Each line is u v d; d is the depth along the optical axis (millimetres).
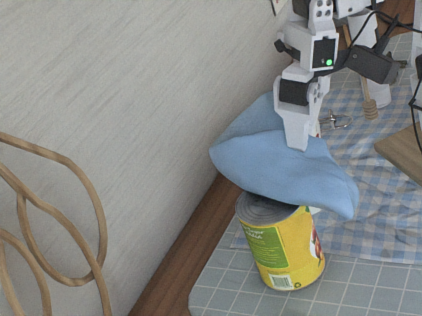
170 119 878
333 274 701
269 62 1150
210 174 971
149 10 835
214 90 981
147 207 833
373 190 794
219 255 783
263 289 714
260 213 663
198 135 941
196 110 936
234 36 1036
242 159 675
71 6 709
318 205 637
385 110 931
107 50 763
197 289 746
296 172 651
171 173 880
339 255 721
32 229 661
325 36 616
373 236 728
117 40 779
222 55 1002
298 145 674
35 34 663
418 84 707
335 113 965
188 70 917
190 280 809
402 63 1016
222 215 898
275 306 688
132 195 805
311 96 629
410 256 687
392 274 675
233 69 1033
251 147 676
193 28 928
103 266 757
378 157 845
